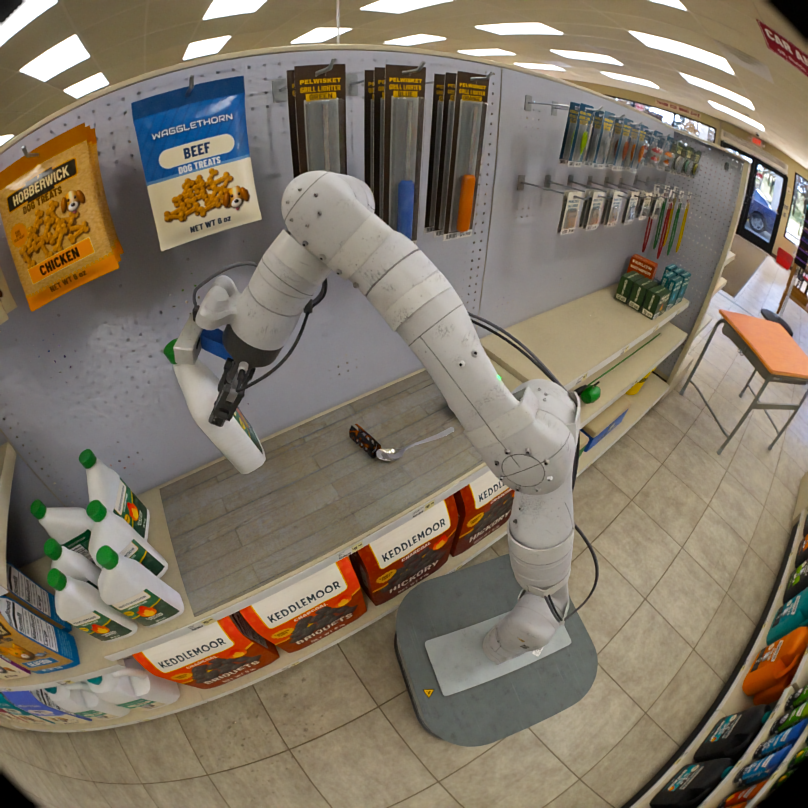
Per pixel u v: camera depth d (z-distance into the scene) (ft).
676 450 5.166
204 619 1.867
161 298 1.860
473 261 3.101
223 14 6.899
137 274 1.694
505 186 2.771
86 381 1.807
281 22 9.682
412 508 2.480
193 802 1.741
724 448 5.114
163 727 2.423
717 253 4.148
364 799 2.140
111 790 1.333
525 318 4.080
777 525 3.820
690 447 5.191
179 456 2.547
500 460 1.161
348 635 3.149
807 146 5.696
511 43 14.075
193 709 2.682
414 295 1.056
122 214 1.457
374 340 3.017
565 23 8.257
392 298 1.077
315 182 0.949
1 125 4.830
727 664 2.562
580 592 3.722
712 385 6.350
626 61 11.224
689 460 4.998
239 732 2.585
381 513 2.444
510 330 3.919
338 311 2.652
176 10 5.020
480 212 2.808
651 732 2.269
